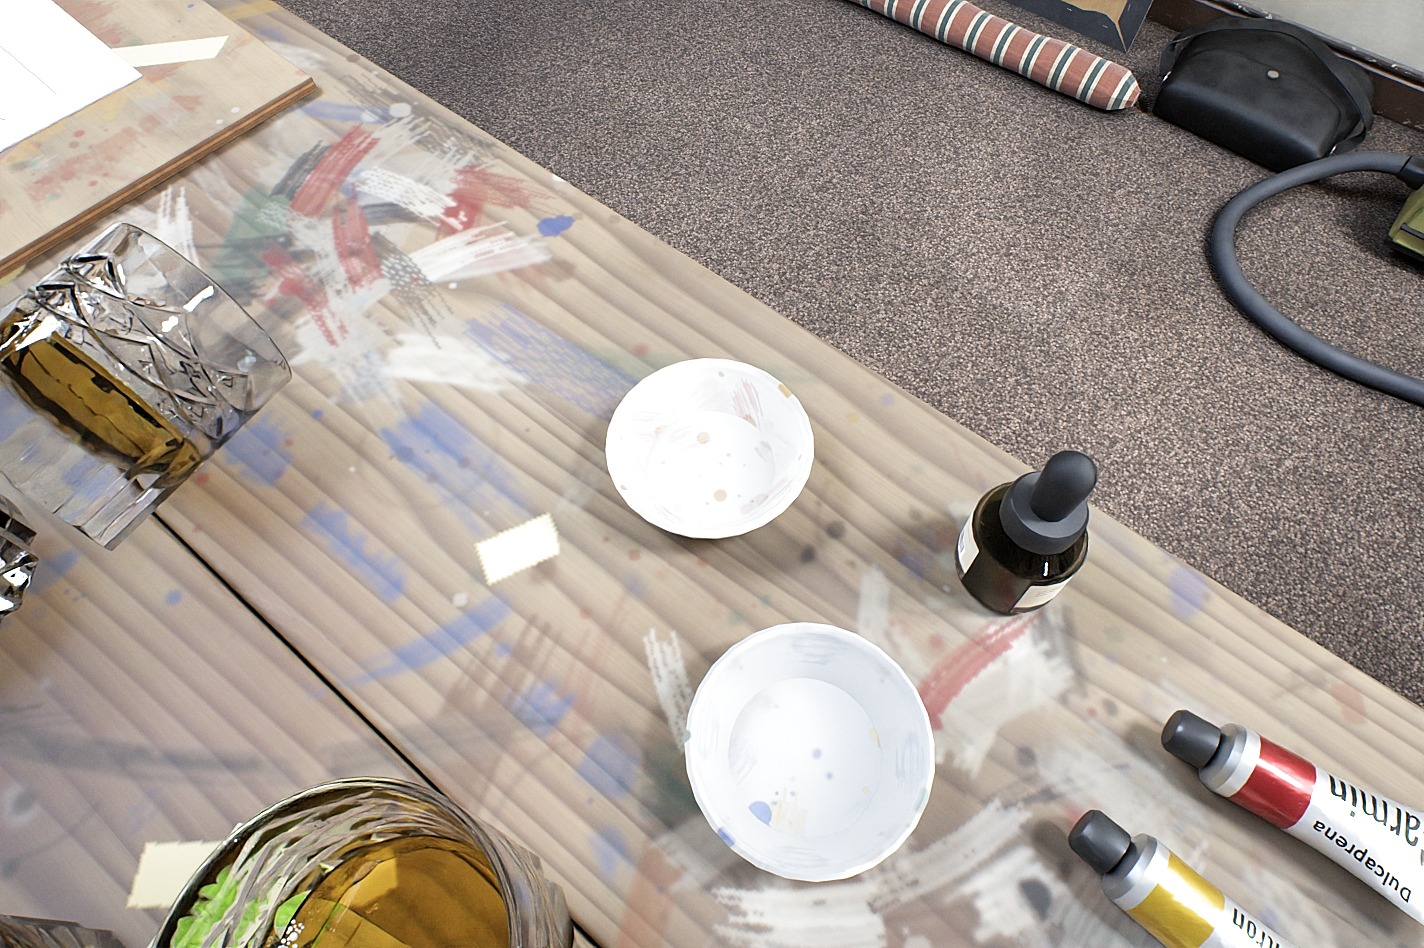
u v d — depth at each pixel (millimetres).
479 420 381
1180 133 1587
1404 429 1271
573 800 303
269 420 381
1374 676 1089
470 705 319
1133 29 1668
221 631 333
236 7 528
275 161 461
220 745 312
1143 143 1573
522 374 393
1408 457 1247
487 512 359
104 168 445
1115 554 351
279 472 368
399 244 432
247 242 433
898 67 1677
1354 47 1570
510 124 1591
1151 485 1223
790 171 1533
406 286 419
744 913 286
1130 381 1312
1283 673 327
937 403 1290
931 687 323
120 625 334
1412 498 1214
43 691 321
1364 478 1230
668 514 348
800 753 307
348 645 330
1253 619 337
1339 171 1441
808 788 301
